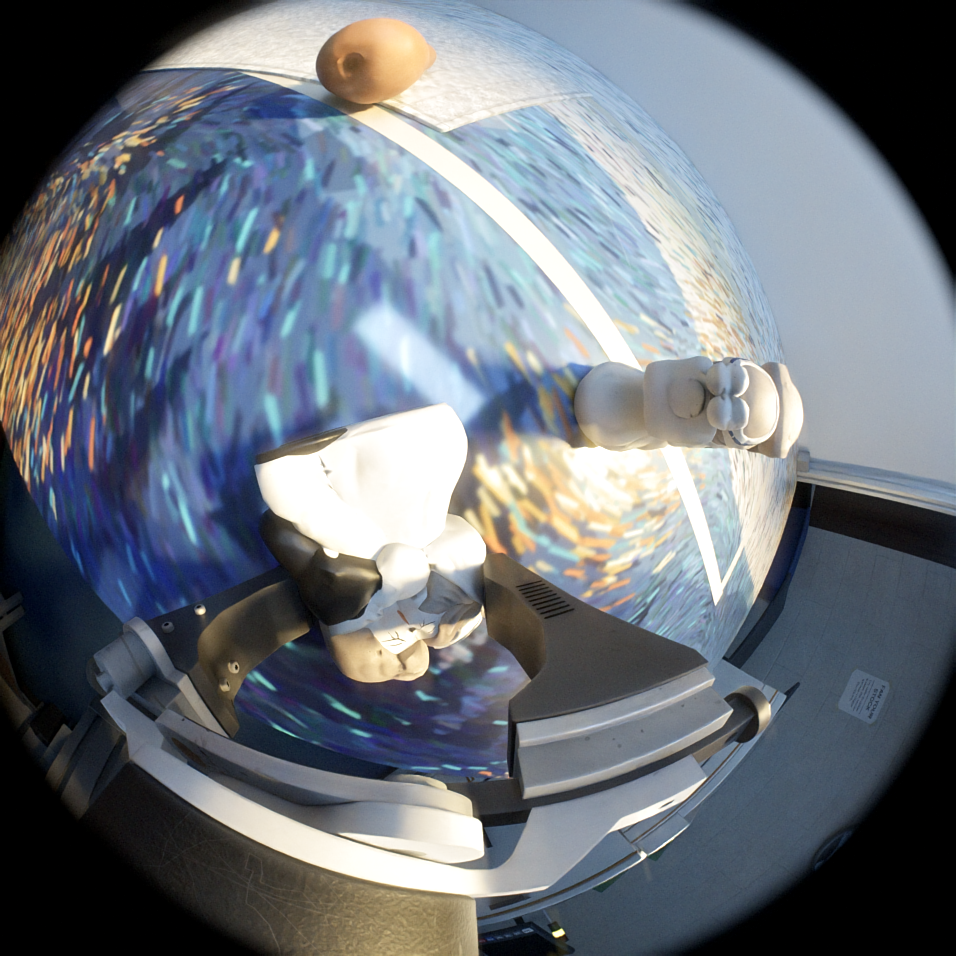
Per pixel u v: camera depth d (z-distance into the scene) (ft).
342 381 0.368
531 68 0.289
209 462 0.314
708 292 0.638
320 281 0.329
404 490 0.267
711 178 0.607
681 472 0.645
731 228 0.735
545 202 0.416
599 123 0.417
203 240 0.233
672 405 0.301
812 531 3.049
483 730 0.564
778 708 0.988
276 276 0.303
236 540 0.342
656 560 0.660
